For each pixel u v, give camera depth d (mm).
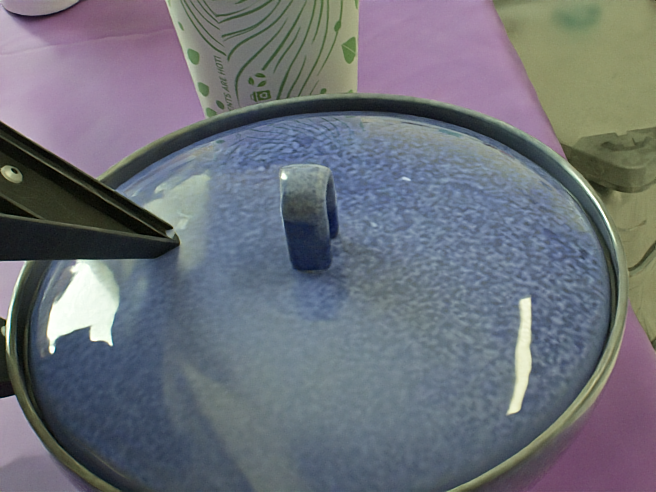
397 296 368
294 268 378
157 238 379
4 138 363
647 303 1582
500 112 557
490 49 597
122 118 566
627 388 435
